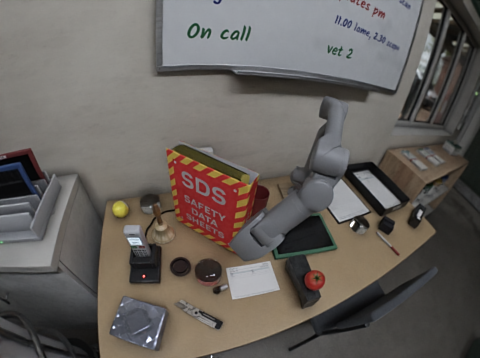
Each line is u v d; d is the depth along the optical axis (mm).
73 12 331
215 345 421
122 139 623
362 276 608
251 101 701
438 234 1692
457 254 1457
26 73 359
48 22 312
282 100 737
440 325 914
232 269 607
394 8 567
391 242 730
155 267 550
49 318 592
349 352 893
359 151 1109
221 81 620
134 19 415
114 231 646
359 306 744
